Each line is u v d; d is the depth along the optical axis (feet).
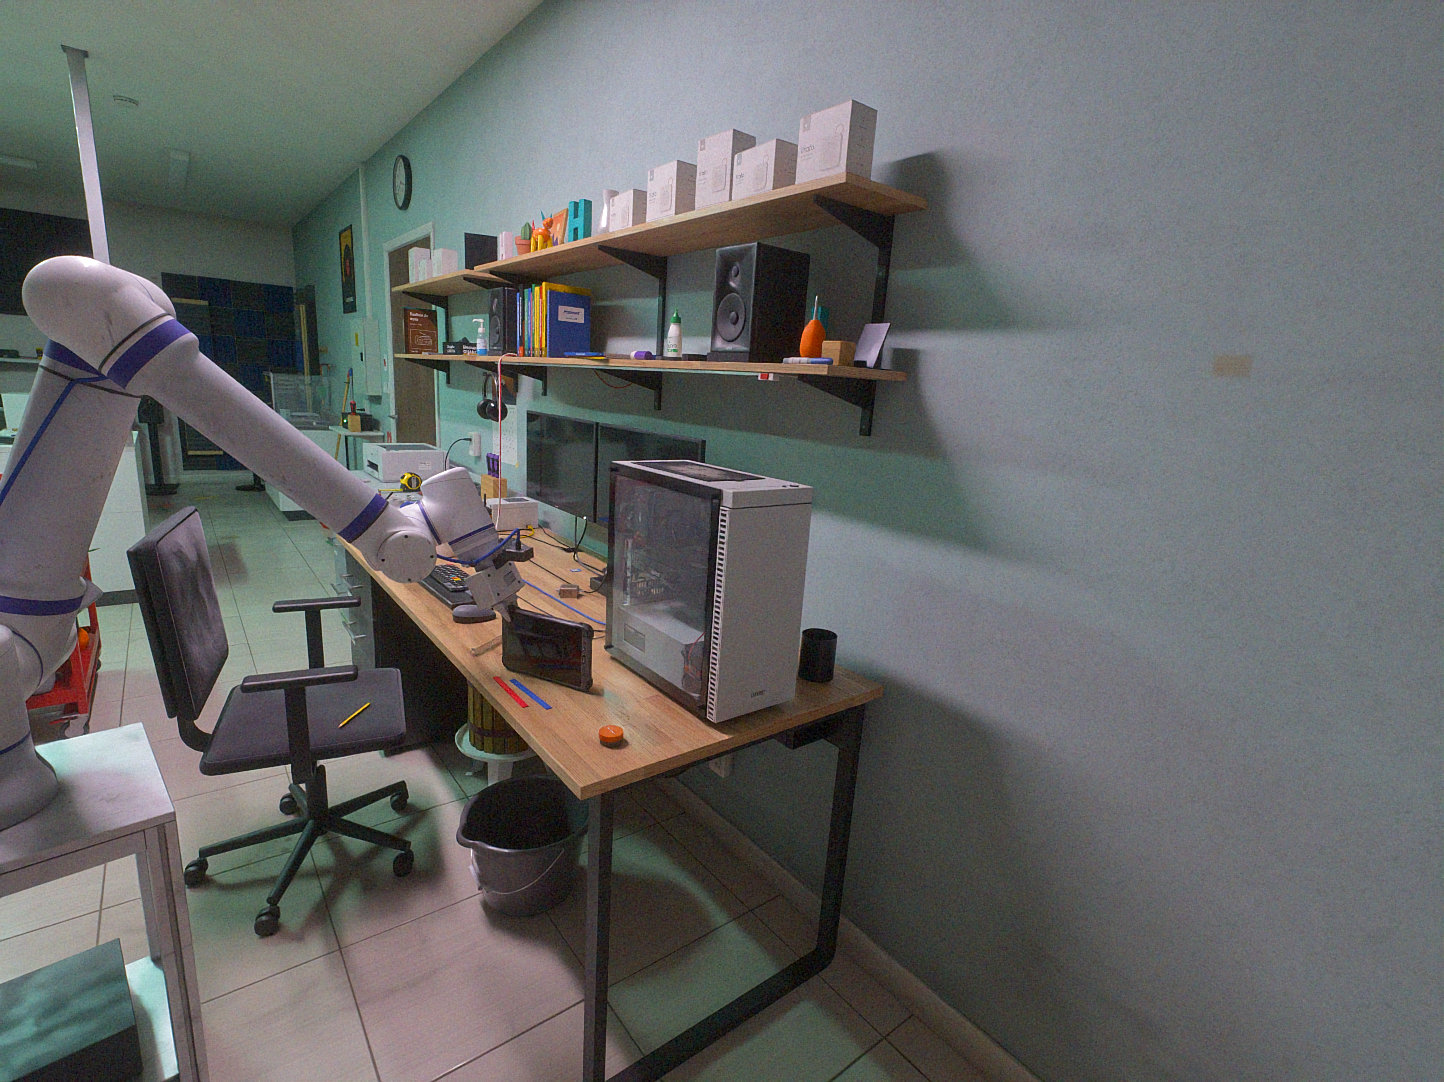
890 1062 4.826
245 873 6.194
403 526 4.102
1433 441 2.816
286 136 14.191
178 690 5.078
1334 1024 3.246
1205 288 3.378
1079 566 3.976
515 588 4.910
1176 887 3.728
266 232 23.847
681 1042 4.774
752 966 5.548
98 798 3.683
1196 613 3.536
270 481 3.774
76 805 3.616
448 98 11.171
